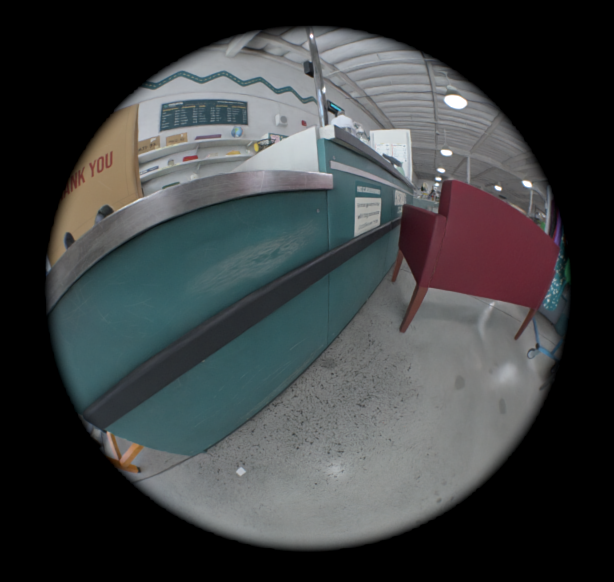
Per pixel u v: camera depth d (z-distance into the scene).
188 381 0.205
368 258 0.690
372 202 0.535
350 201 0.412
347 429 0.420
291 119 1.919
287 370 0.475
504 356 0.374
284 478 0.256
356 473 0.255
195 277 0.182
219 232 0.188
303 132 0.256
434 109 1.537
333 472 0.273
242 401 0.347
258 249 0.251
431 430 0.309
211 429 0.273
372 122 3.831
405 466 0.222
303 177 0.235
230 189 0.158
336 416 0.474
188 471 0.177
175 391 0.182
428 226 0.486
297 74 1.132
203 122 0.995
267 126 1.728
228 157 1.481
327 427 0.438
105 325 0.076
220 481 0.193
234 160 1.692
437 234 0.447
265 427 0.441
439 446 0.231
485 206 0.274
